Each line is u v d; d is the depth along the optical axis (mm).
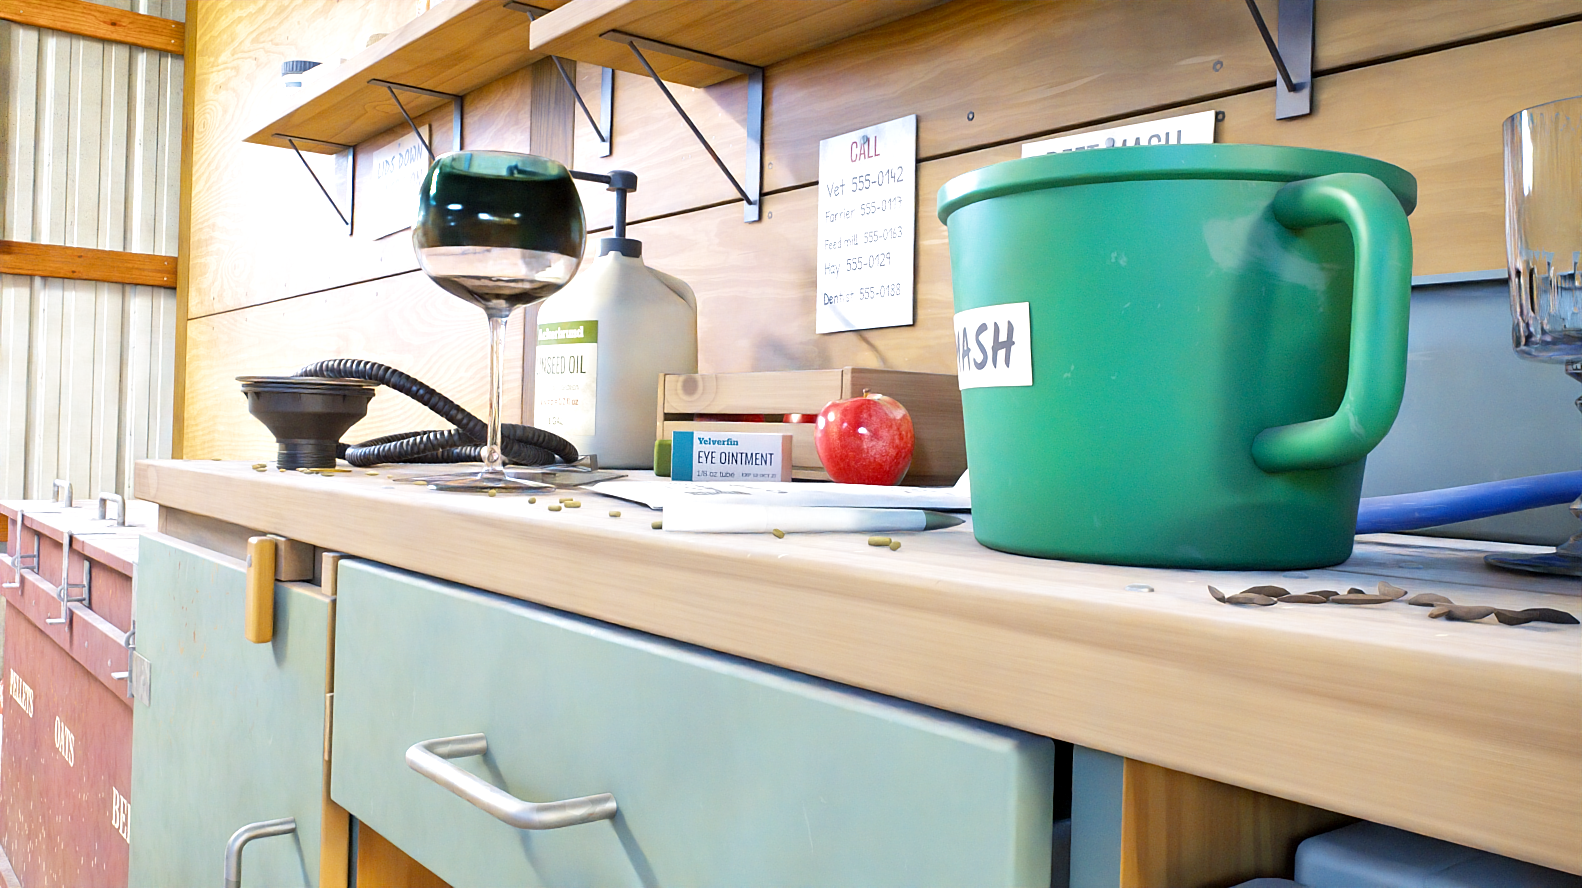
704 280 1579
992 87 1206
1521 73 836
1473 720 253
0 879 2172
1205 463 414
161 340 3755
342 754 758
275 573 867
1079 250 421
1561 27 818
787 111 1455
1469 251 860
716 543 471
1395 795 265
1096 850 349
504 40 1845
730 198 1539
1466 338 601
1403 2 899
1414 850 357
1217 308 408
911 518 550
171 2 3760
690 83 1567
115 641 1478
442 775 545
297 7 2902
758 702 438
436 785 649
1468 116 862
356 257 2557
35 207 3564
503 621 594
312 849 796
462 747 597
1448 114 873
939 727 371
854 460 970
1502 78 846
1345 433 369
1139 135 1067
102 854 1600
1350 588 346
